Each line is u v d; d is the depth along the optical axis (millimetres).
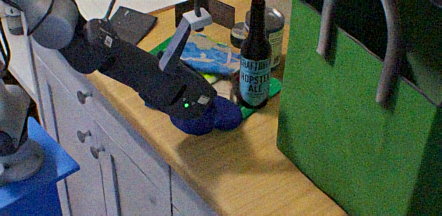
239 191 1381
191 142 1467
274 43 1562
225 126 1484
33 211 1493
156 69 1332
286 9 1715
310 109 1308
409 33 1302
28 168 1430
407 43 1318
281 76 1607
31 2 1209
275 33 1547
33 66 2046
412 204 1176
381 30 1367
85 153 1965
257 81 1480
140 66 1311
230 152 1450
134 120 1524
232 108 1493
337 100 1236
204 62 1553
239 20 1744
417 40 1292
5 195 1400
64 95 1894
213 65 1542
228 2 1793
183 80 1361
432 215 1228
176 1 1787
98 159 1875
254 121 1510
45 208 1512
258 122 1508
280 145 1435
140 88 1338
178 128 1490
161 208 1666
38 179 1430
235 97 1533
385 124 1159
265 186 1390
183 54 1572
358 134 1224
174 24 1730
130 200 1830
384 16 1343
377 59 1123
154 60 1335
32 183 1422
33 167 1435
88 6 1770
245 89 1499
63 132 2047
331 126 1275
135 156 1667
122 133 1675
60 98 1954
